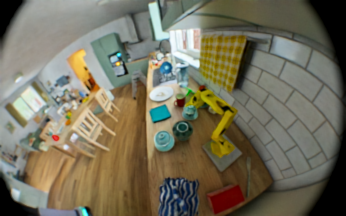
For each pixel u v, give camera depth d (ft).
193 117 1.878
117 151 4.428
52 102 10.525
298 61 0.286
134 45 9.934
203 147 1.332
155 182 1.077
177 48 5.404
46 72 7.456
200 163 1.190
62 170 3.248
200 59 1.954
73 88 11.348
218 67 1.423
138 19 7.821
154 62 6.265
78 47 7.761
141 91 9.376
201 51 1.794
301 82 0.315
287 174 0.405
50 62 6.949
